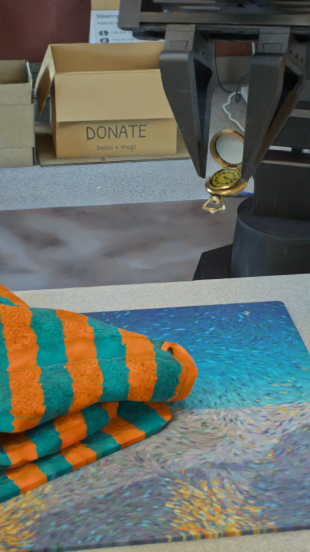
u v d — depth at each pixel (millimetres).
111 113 3578
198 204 1545
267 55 806
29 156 3597
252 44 4132
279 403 826
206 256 1402
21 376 775
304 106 1270
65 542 700
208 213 1523
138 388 779
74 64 3806
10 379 773
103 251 1429
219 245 1447
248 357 876
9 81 3706
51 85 3723
